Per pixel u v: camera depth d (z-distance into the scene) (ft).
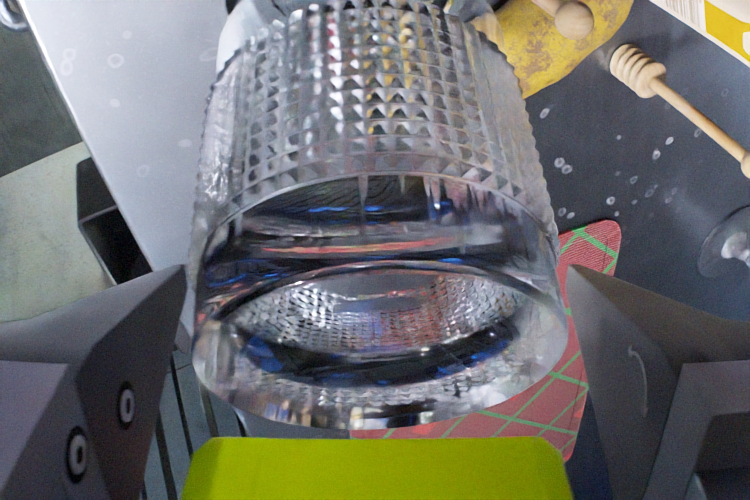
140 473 0.390
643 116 1.304
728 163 1.500
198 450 0.216
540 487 0.189
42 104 3.681
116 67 0.885
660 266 1.652
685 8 0.961
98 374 0.334
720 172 1.509
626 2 0.996
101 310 0.386
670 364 0.317
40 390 0.283
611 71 1.194
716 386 0.288
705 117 1.030
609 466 0.400
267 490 0.188
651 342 0.342
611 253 1.524
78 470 0.300
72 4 0.808
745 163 0.946
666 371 0.322
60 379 0.290
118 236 1.884
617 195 1.422
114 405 0.354
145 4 0.847
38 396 0.279
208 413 4.029
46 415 0.274
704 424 0.278
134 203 1.027
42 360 0.315
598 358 0.430
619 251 1.547
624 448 0.376
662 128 1.345
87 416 0.318
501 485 0.190
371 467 0.197
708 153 1.450
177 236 1.094
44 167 3.942
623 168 1.376
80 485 0.305
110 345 0.352
